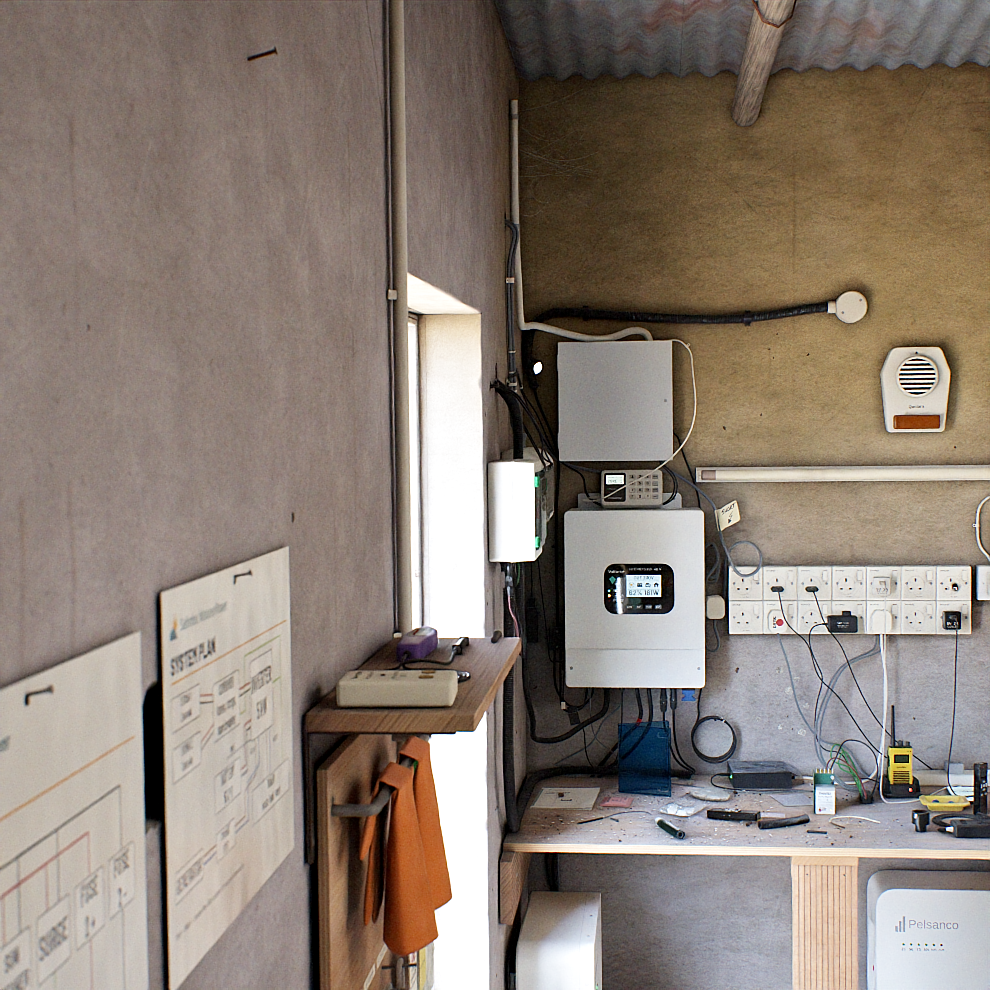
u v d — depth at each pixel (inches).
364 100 78.89
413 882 68.68
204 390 50.78
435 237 103.72
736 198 167.44
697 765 170.71
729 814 150.94
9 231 35.39
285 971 60.97
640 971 172.35
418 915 68.85
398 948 68.36
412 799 70.68
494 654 78.84
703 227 167.92
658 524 163.51
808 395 167.75
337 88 72.10
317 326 67.44
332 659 70.18
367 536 78.63
